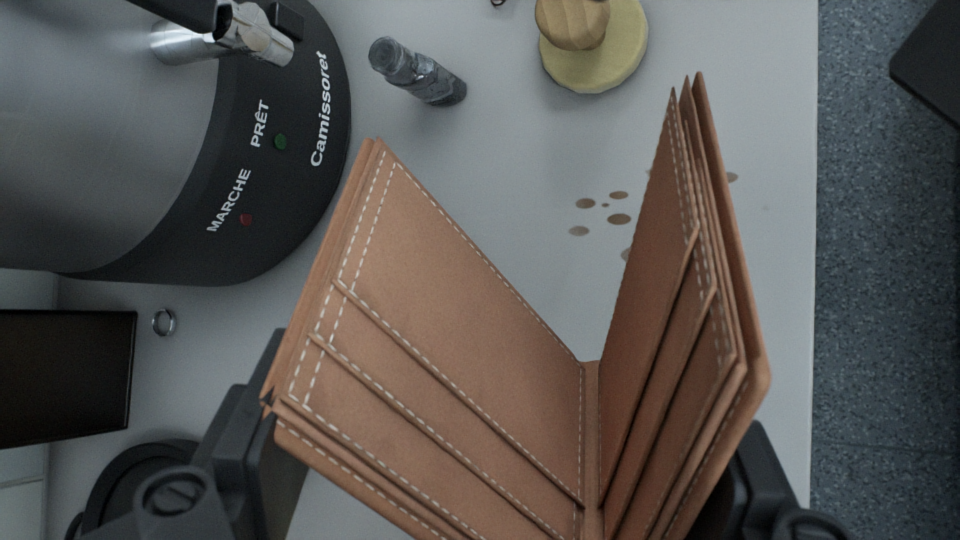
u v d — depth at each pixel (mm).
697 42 386
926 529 1077
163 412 545
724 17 380
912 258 1105
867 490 1115
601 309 401
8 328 468
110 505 543
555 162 418
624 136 401
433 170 453
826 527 111
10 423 473
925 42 139
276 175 421
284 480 132
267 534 122
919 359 1094
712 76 382
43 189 314
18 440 479
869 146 1139
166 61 335
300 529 483
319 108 440
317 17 471
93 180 330
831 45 1171
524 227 424
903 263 1110
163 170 358
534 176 423
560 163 416
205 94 362
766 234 366
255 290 511
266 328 505
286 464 132
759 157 369
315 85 437
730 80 377
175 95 346
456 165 446
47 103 293
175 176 366
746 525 115
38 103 290
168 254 405
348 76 486
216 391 522
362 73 481
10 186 302
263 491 118
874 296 1125
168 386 544
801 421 354
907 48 142
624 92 402
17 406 477
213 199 391
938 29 137
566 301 410
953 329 1076
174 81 344
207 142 371
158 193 365
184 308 541
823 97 1172
